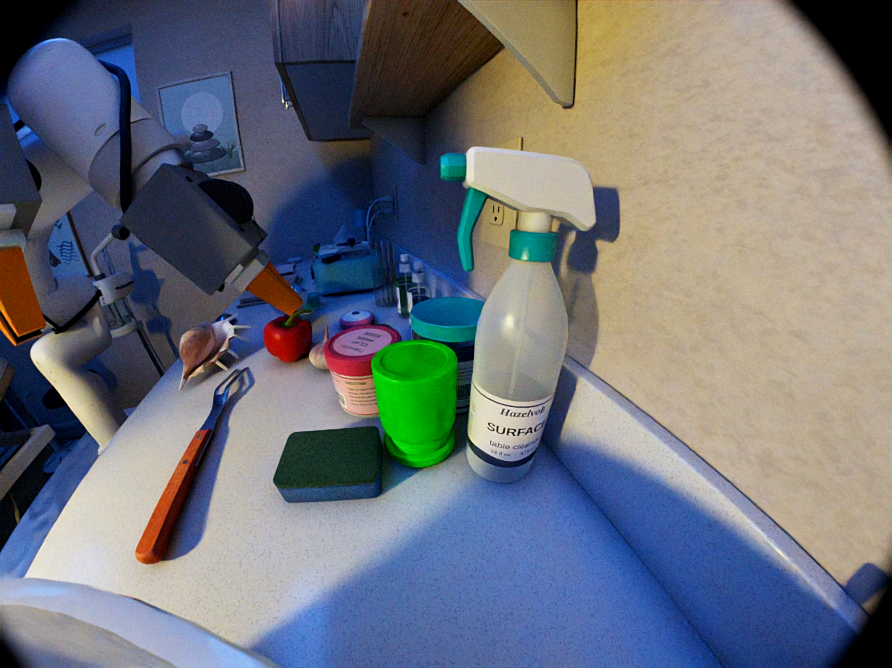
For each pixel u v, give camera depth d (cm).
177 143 15.1
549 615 14.7
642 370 17.5
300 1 35.0
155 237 15.2
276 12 35.0
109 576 14.2
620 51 11.9
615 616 13.8
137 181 13.6
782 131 6.5
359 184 128.7
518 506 22.1
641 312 16.9
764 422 10.0
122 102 10.7
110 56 63.1
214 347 45.9
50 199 12.6
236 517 20.9
